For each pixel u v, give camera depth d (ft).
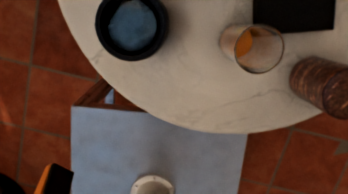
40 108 4.340
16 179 4.689
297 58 1.636
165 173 2.543
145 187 2.444
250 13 1.582
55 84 4.232
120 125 2.439
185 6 1.586
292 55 1.633
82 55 4.099
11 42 4.091
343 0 1.545
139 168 2.540
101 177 2.580
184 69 1.680
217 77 1.684
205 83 1.697
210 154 2.476
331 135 4.265
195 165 2.510
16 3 3.946
